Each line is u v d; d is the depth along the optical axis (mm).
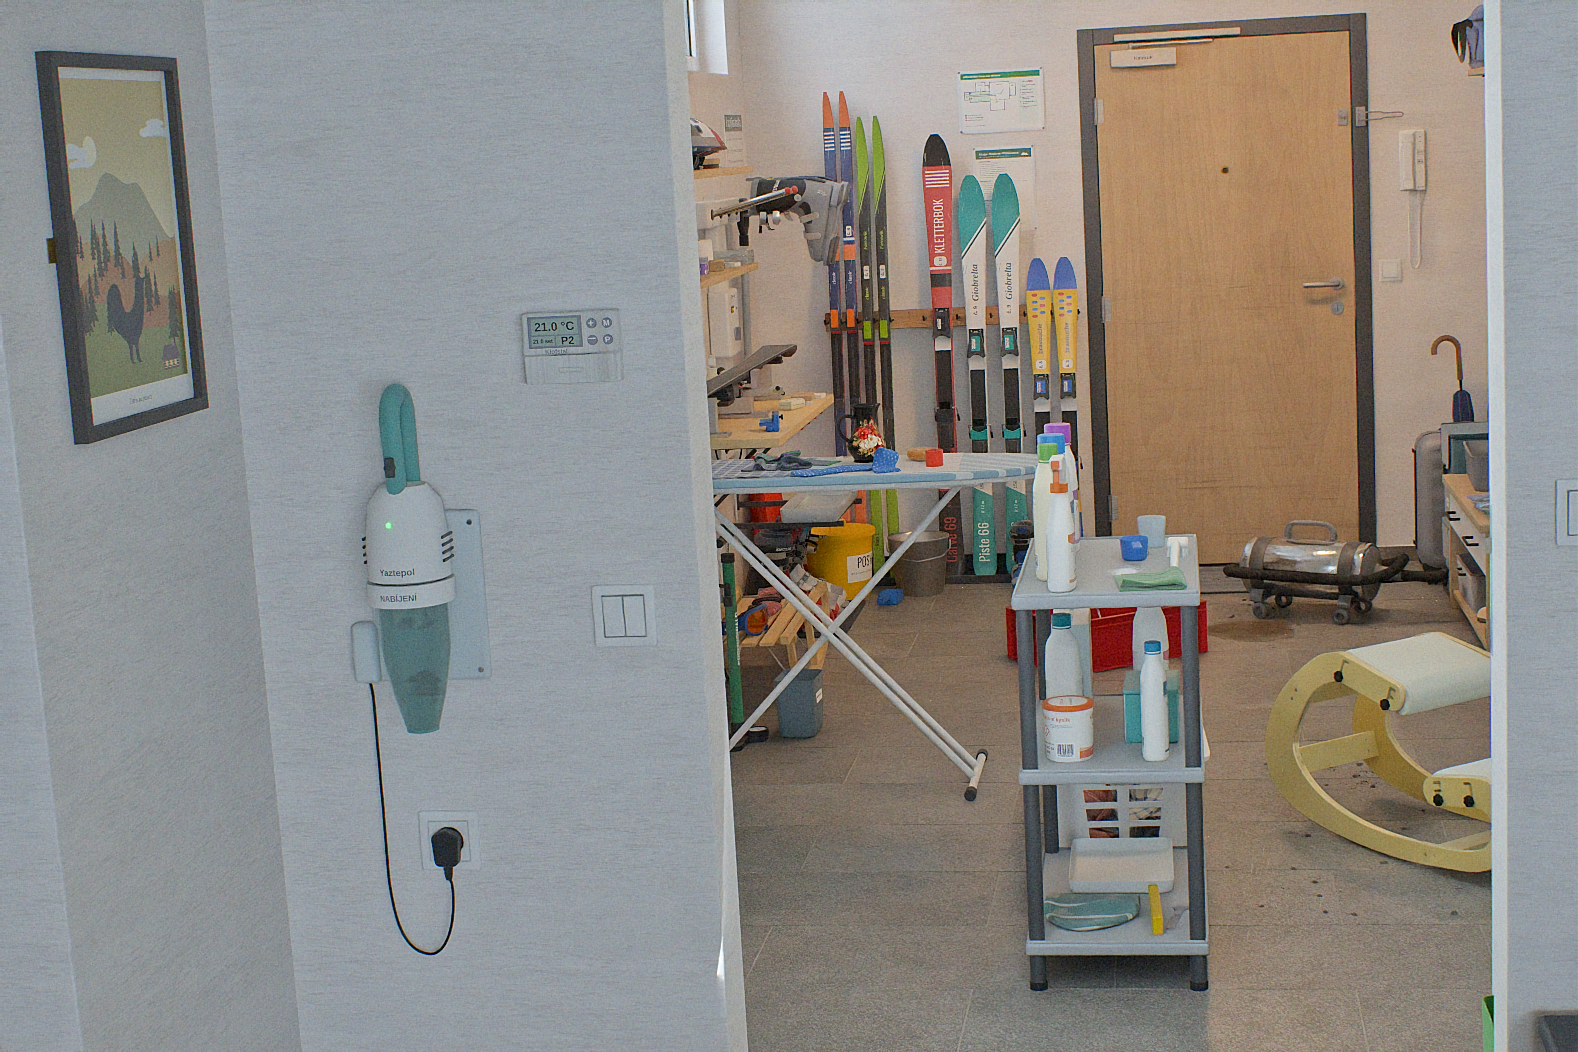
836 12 8751
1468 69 8420
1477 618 7347
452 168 2936
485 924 3101
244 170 2981
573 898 3074
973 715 6811
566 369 2918
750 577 8045
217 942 2913
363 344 2994
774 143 8871
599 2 2872
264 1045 3049
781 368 9012
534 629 3021
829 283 8829
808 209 8070
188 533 2867
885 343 8787
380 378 2998
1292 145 8550
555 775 3050
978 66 8700
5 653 2483
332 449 3024
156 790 2755
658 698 3009
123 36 2723
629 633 2994
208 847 2896
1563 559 2796
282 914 3125
